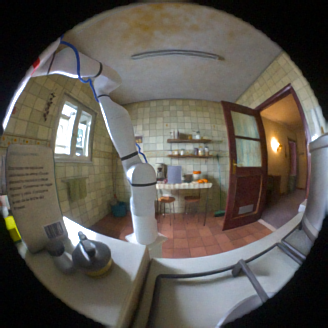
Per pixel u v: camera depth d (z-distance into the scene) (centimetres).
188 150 187.6
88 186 126.7
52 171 8.5
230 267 7.0
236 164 103.5
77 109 91.4
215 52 56.3
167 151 191.1
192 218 166.4
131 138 31.8
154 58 80.2
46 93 31.4
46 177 7.4
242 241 78.0
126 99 177.8
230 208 110.8
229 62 65.2
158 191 194.5
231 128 108.2
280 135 158.3
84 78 77.4
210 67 87.1
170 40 49.2
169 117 189.0
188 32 34.1
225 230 112.5
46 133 50.1
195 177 166.9
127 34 33.4
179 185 134.3
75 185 94.7
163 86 146.3
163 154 192.1
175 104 187.0
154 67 98.3
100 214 147.0
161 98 186.3
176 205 192.1
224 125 179.0
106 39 31.3
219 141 181.4
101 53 50.5
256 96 90.9
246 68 61.4
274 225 73.9
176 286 6.6
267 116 159.2
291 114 87.9
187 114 185.6
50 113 48.2
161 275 7.9
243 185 109.5
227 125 108.6
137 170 29.6
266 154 105.2
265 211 123.7
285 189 159.4
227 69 80.3
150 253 30.6
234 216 111.3
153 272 9.2
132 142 33.0
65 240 8.0
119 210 165.8
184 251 86.6
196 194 188.3
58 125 66.6
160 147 192.1
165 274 8.1
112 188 199.3
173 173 145.2
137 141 194.6
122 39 39.2
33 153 5.2
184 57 76.9
